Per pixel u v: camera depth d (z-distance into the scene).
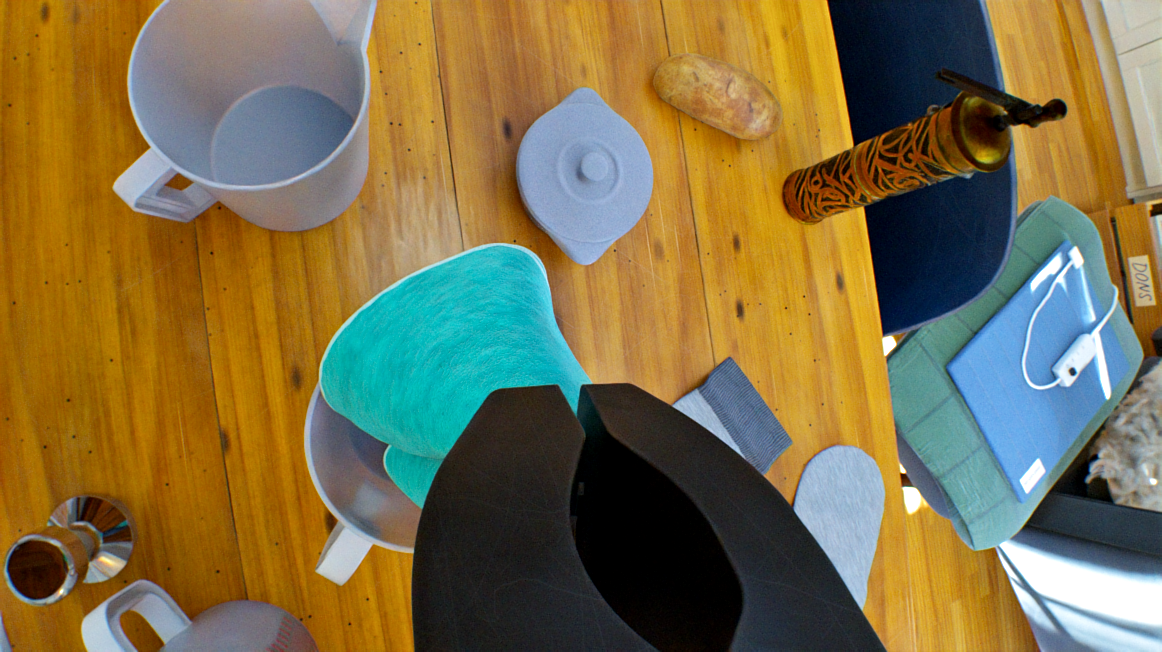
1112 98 1.776
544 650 0.082
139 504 0.408
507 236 0.487
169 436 0.416
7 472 0.385
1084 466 1.233
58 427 0.396
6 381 0.388
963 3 0.605
